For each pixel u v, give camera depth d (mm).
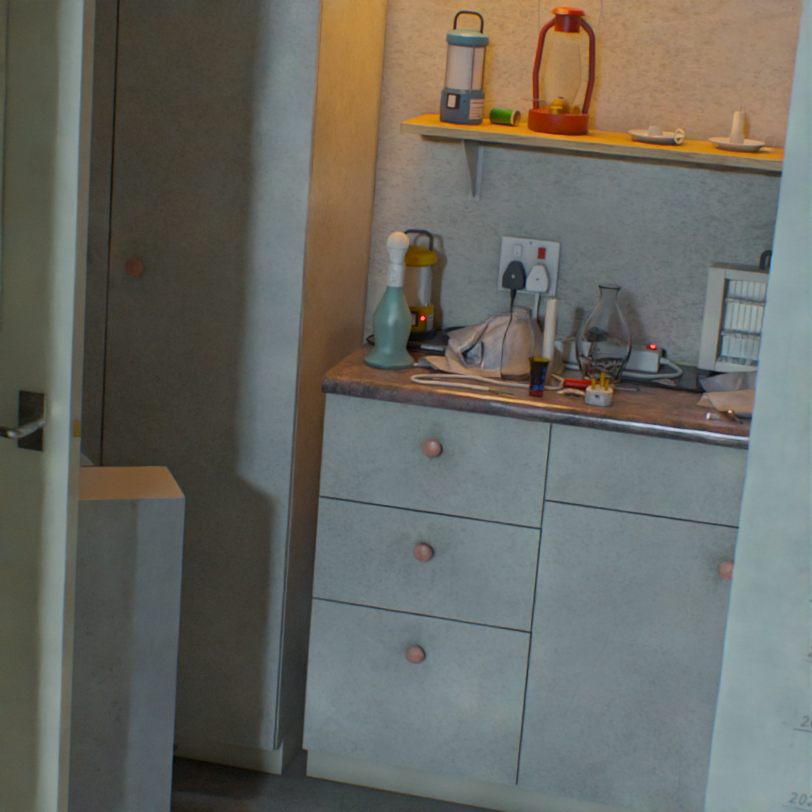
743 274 3845
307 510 3972
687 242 4026
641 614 3731
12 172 2672
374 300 4222
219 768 4049
